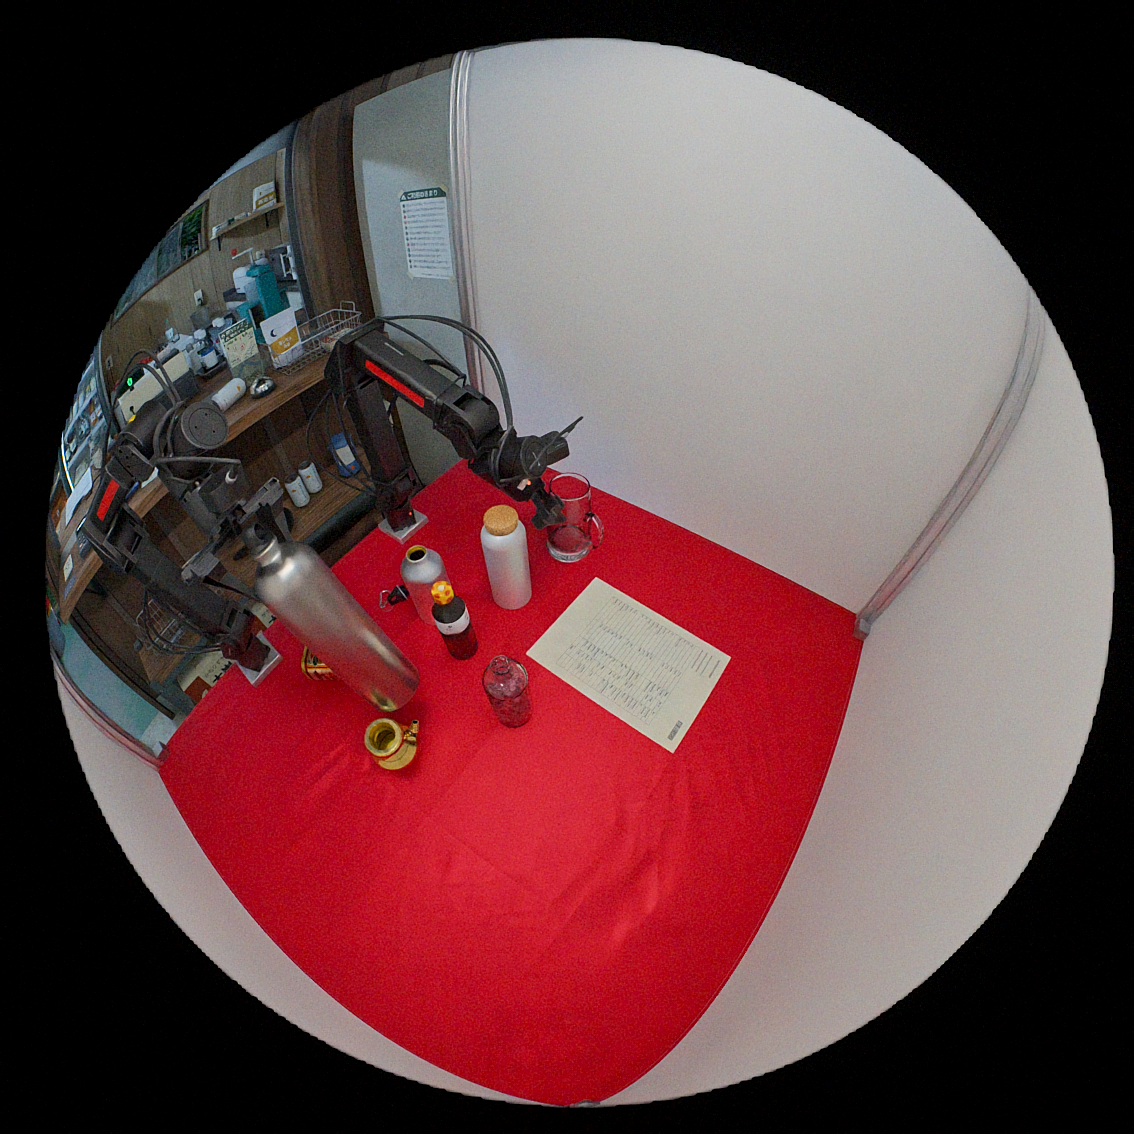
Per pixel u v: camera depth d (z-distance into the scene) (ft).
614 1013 1.316
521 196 1.970
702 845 1.849
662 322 2.166
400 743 1.855
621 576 2.849
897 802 1.227
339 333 3.949
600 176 1.692
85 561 2.082
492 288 2.564
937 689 1.367
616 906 1.671
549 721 2.245
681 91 1.105
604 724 2.243
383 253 3.759
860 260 1.367
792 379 1.980
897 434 1.811
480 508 3.204
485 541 2.235
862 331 1.596
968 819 0.770
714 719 2.262
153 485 2.623
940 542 1.911
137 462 0.994
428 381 1.920
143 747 1.668
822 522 2.431
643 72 1.060
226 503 1.123
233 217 5.741
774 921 1.488
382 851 1.765
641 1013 1.312
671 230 1.759
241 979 0.659
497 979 1.418
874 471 2.021
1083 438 0.605
